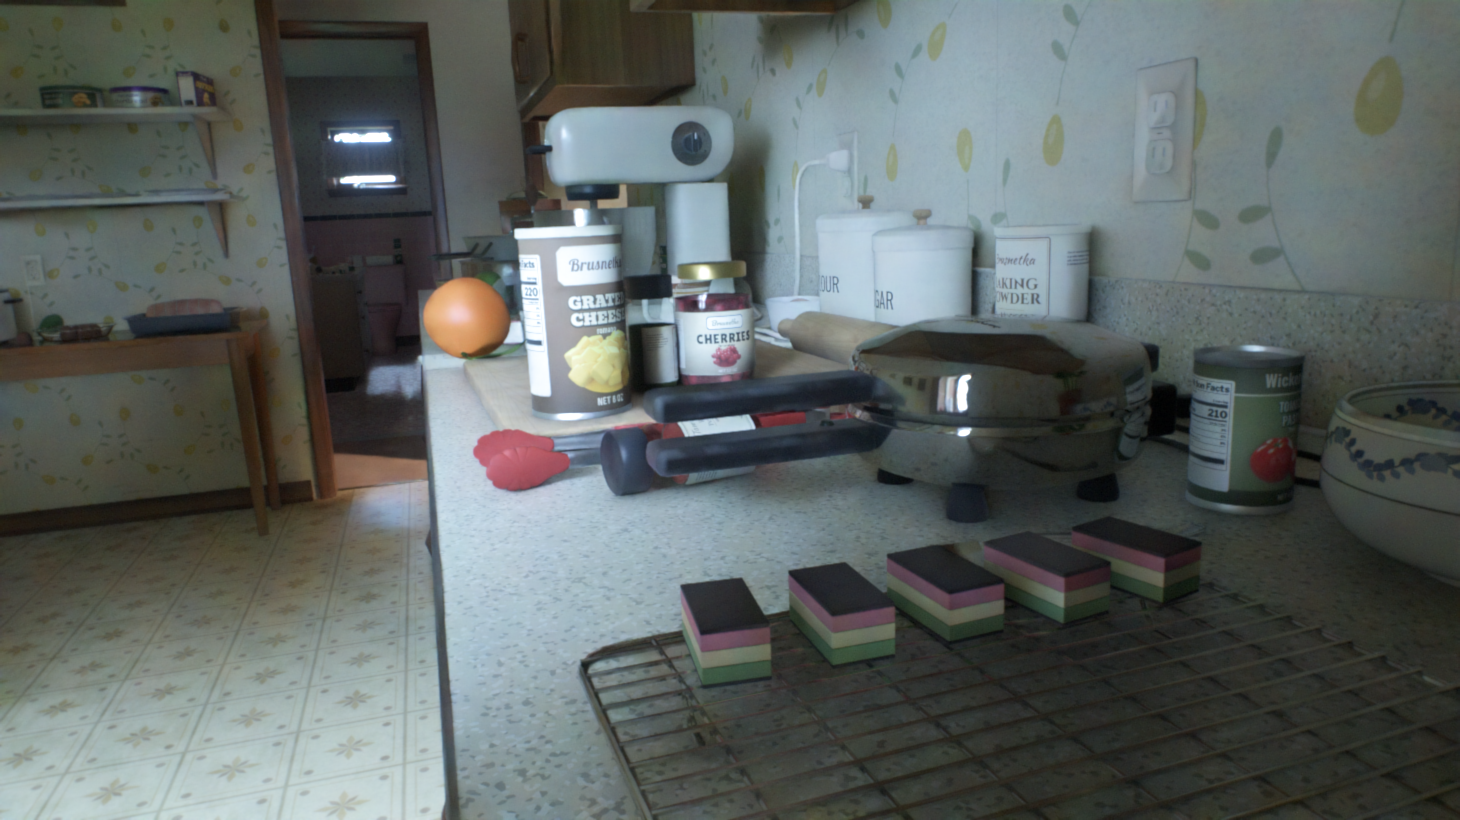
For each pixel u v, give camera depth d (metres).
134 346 3.378
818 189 1.579
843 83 1.449
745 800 0.296
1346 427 0.437
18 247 3.596
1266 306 0.737
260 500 3.587
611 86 2.120
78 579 3.229
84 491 3.809
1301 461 0.636
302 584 3.094
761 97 1.784
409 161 8.971
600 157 1.542
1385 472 0.411
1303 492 0.571
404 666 2.482
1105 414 0.516
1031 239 0.867
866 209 1.202
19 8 3.465
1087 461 0.519
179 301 3.534
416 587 3.025
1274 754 0.307
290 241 3.857
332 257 8.914
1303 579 0.443
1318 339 0.697
